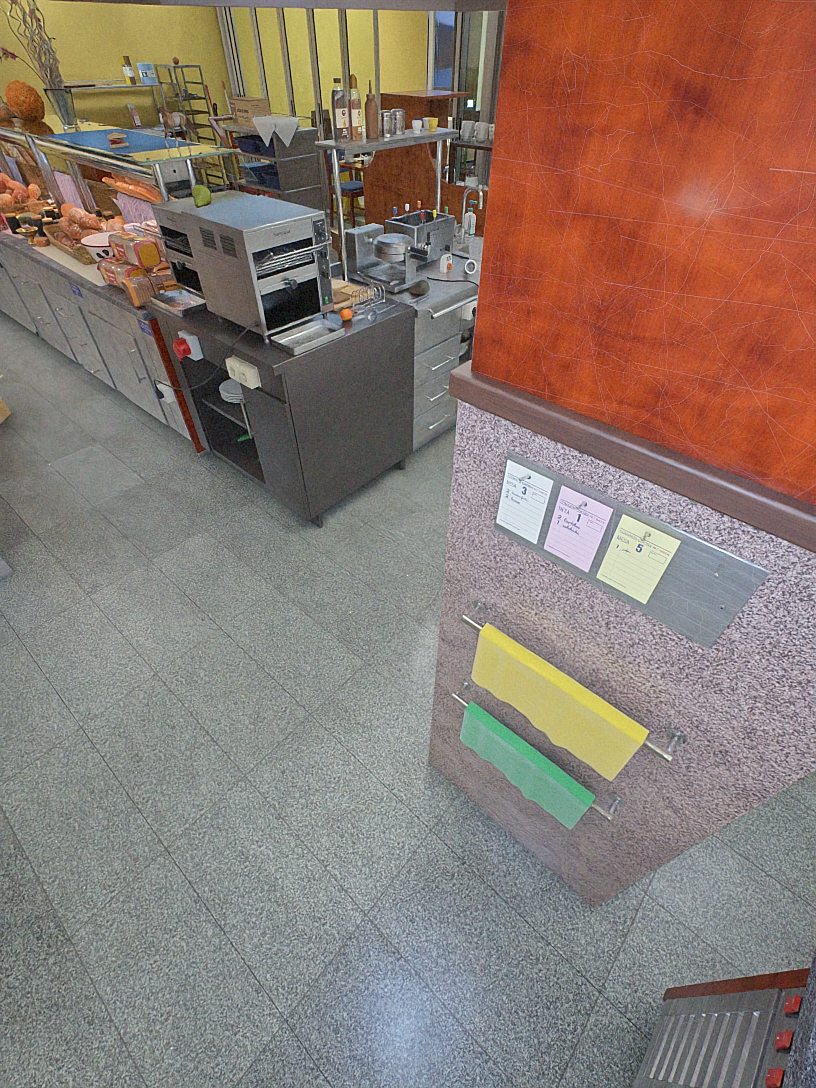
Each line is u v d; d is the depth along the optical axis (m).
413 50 9.450
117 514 2.665
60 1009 1.313
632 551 0.669
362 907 1.473
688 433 0.556
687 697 0.762
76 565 2.407
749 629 0.627
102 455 3.035
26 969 1.368
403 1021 1.303
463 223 3.035
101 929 1.431
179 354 2.233
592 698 0.851
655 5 0.394
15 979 1.354
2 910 1.460
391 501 2.761
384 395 2.474
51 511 2.676
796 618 0.579
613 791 1.050
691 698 0.757
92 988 1.343
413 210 3.626
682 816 0.935
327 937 1.423
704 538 0.601
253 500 2.755
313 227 1.913
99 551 2.473
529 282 0.584
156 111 6.977
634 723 0.820
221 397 2.685
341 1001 1.329
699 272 0.469
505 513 0.794
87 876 1.521
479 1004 1.328
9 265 3.516
